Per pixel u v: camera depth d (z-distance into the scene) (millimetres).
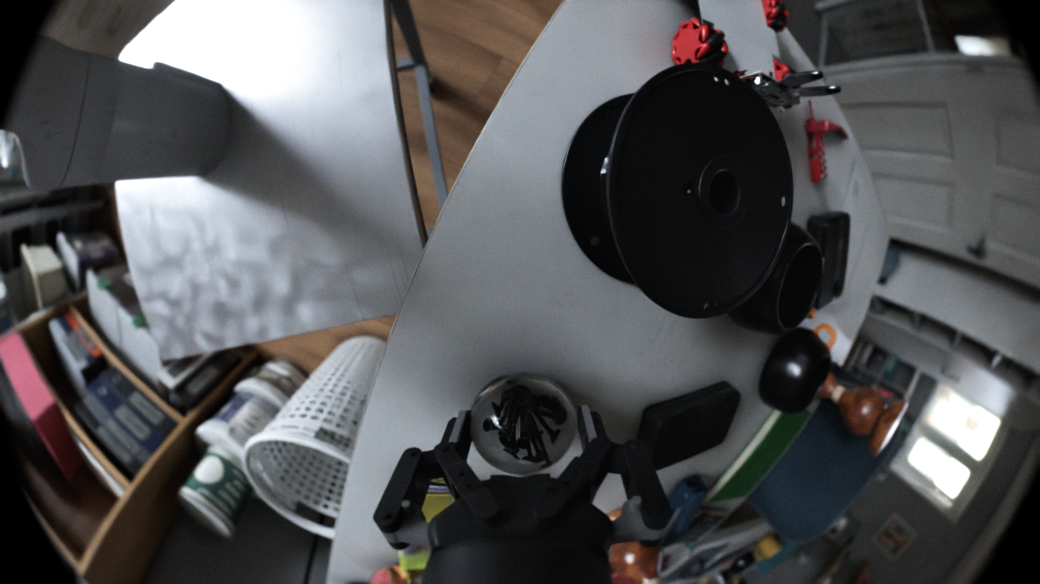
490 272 215
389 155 228
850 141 258
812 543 1208
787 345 282
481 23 751
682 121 134
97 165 52
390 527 102
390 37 216
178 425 423
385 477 249
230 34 150
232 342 235
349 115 211
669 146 137
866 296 359
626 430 285
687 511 313
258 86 180
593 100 195
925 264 644
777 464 483
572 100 193
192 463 441
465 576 64
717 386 285
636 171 137
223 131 174
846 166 266
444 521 108
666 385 278
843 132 236
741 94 136
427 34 732
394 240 247
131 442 248
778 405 279
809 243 192
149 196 167
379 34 195
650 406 275
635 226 144
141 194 162
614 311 242
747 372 306
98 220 489
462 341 225
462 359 229
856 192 282
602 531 99
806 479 398
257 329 239
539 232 214
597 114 196
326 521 683
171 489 311
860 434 227
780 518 388
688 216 149
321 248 235
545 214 211
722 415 270
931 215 496
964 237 341
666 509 102
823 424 439
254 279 227
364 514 262
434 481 249
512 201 205
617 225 142
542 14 772
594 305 237
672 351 267
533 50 178
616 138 130
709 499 364
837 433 395
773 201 159
